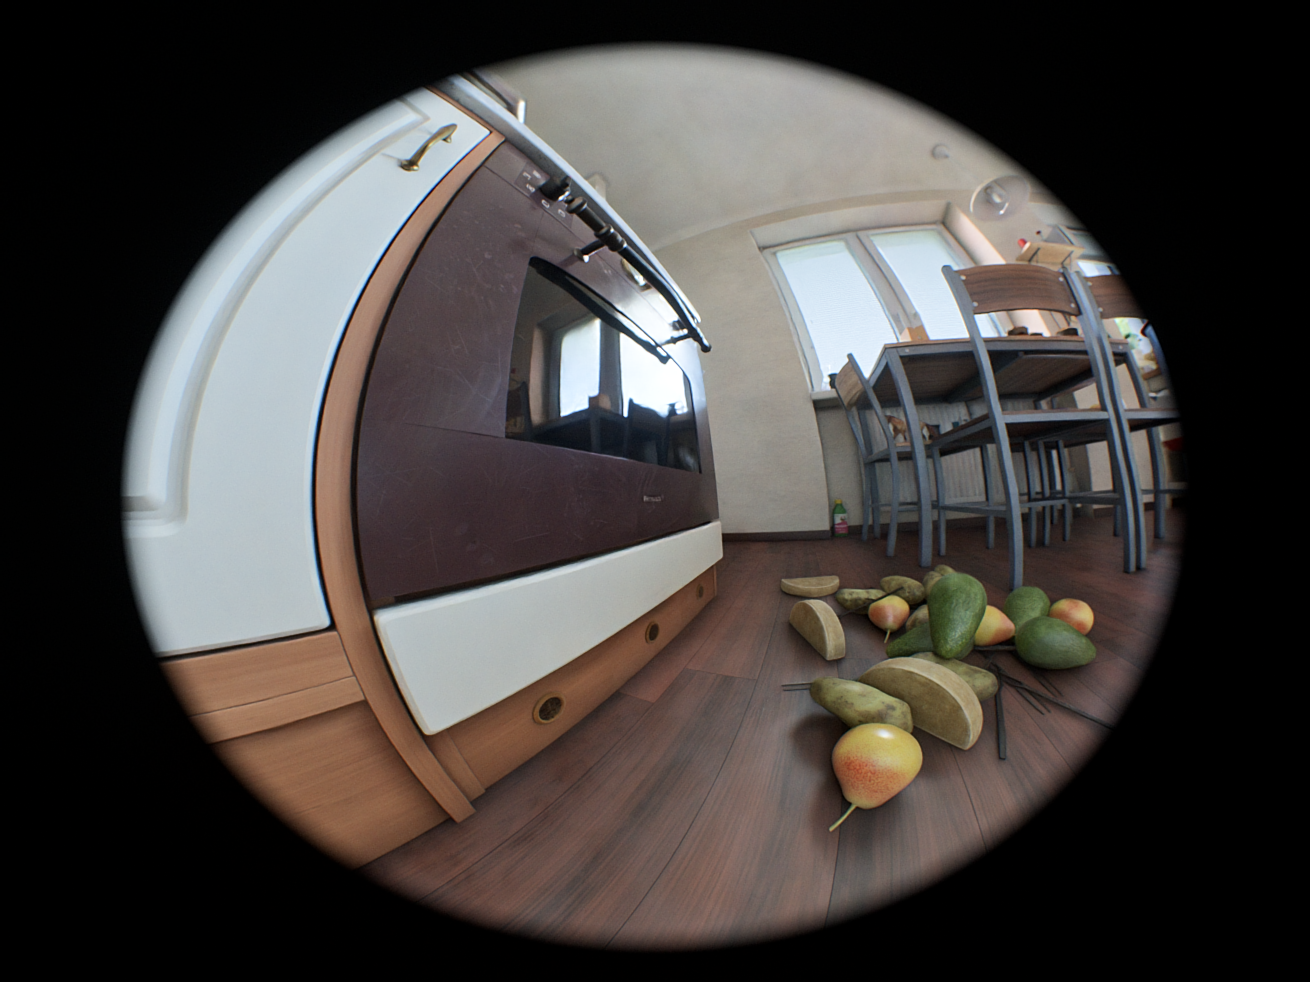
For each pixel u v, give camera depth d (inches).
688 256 58.22
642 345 16.77
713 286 55.53
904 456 36.84
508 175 5.38
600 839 3.19
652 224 53.78
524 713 6.67
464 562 5.72
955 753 3.42
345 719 2.58
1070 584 8.22
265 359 2.01
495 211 5.49
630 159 30.78
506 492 6.99
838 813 3.11
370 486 4.02
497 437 6.81
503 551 6.72
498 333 6.65
